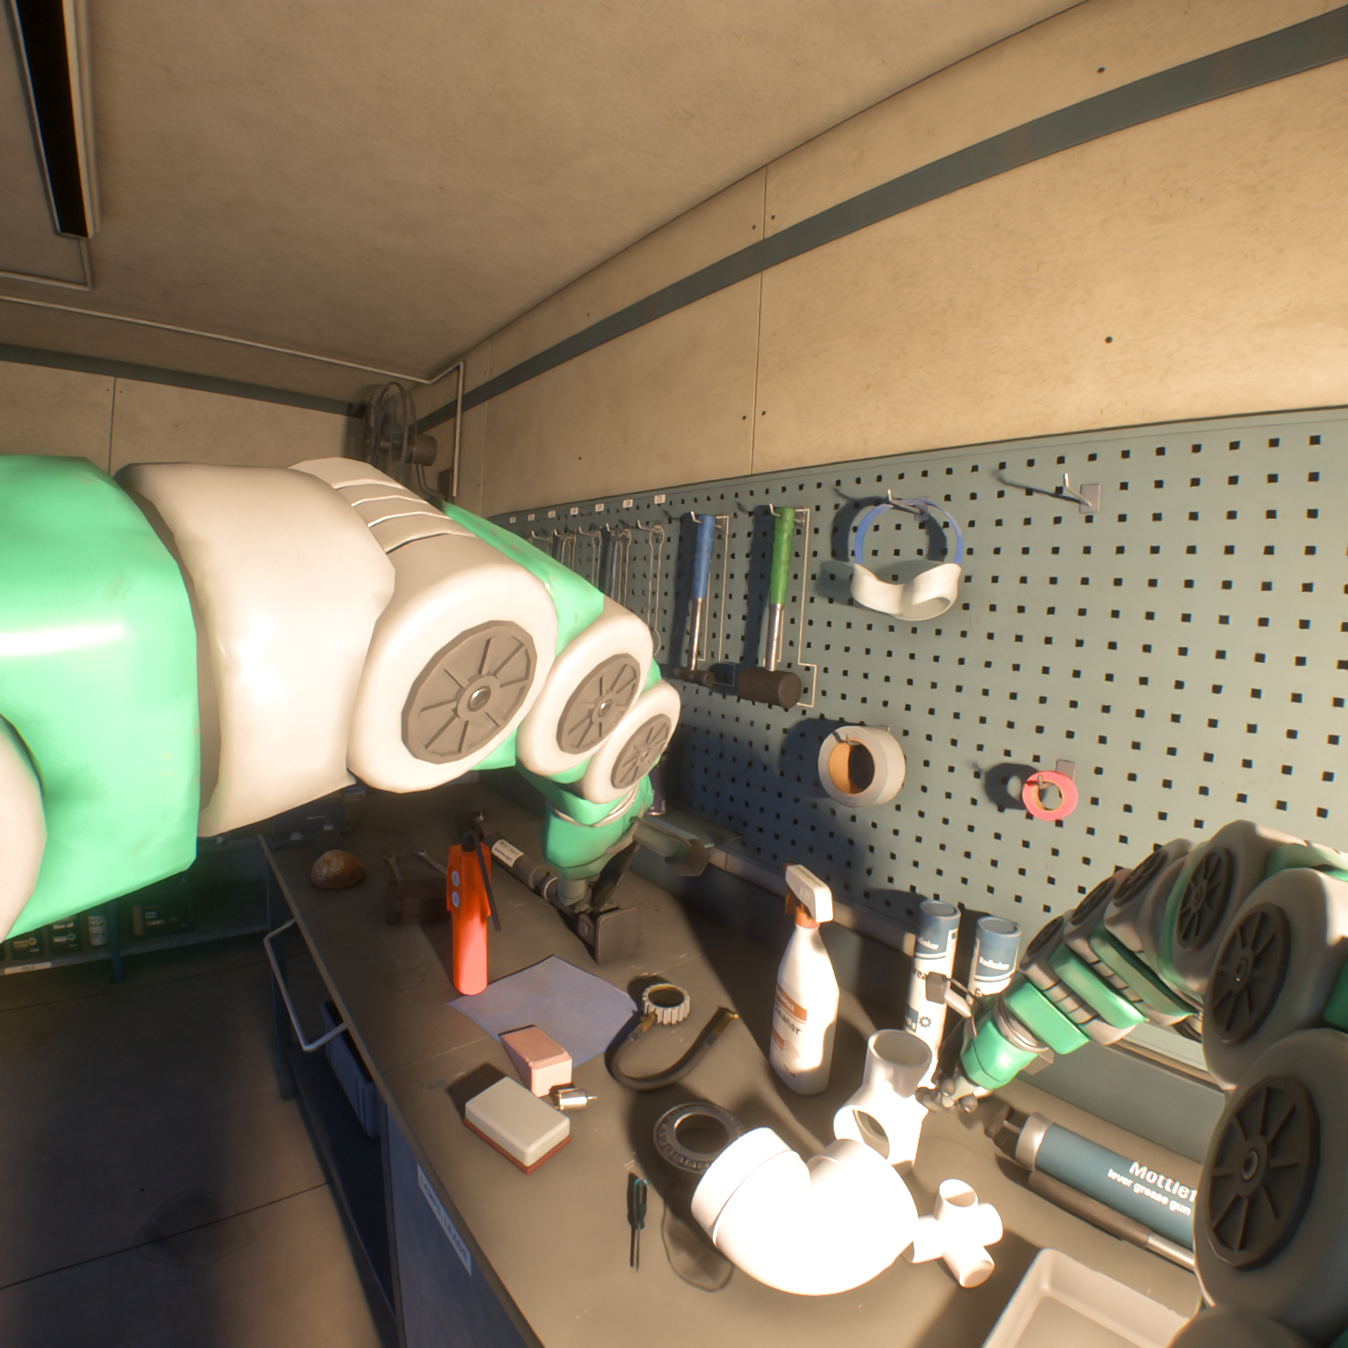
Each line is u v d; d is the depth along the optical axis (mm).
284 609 134
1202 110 647
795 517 1110
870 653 999
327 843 1367
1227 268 648
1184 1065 677
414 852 1481
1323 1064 137
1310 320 590
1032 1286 493
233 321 2005
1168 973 294
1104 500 743
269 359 2373
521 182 1283
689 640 1238
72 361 2255
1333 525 568
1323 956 163
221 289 1768
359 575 150
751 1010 971
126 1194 1318
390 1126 858
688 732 1323
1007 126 834
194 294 1793
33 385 2181
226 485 139
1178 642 683
